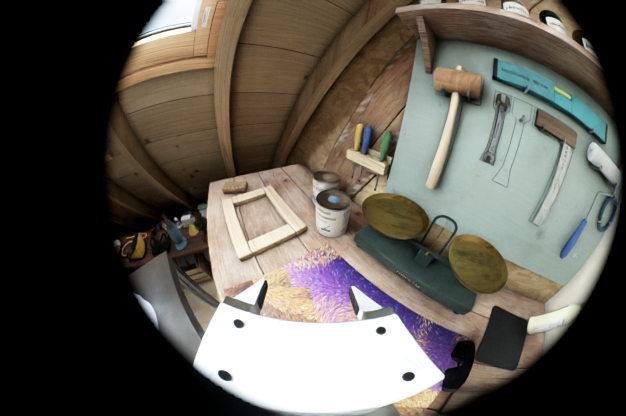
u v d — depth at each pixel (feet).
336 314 0.694
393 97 1.410
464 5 0.366
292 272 0.935
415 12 0.609
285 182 2.188
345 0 0.852
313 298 0.777
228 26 0.422
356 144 1.707
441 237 1.337
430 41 0.824
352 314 0.713
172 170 1.259
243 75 1.159
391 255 1.134
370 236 1.320
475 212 1.000
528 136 0.610
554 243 0.398
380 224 1.113
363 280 1.010
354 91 1.756
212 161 2.060
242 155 2.599
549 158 0.491
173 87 0.494
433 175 1.089
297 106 2.124
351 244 1.378
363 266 1.154
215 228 0.982
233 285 0.606
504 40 0.435
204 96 0.968
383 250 1.179
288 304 0.670
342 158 2.102
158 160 0.821
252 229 1.199
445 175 1.152
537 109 0.492
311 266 1.041
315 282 0.910
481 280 0.606
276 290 0.739
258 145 2.653
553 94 0.323
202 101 0.996
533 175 0.615
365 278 1.031
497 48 0.568
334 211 1.274
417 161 1.308
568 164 0.333
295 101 2.132
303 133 2.808
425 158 1.251
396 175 1.486
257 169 3.569
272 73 1.404
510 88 0.624
